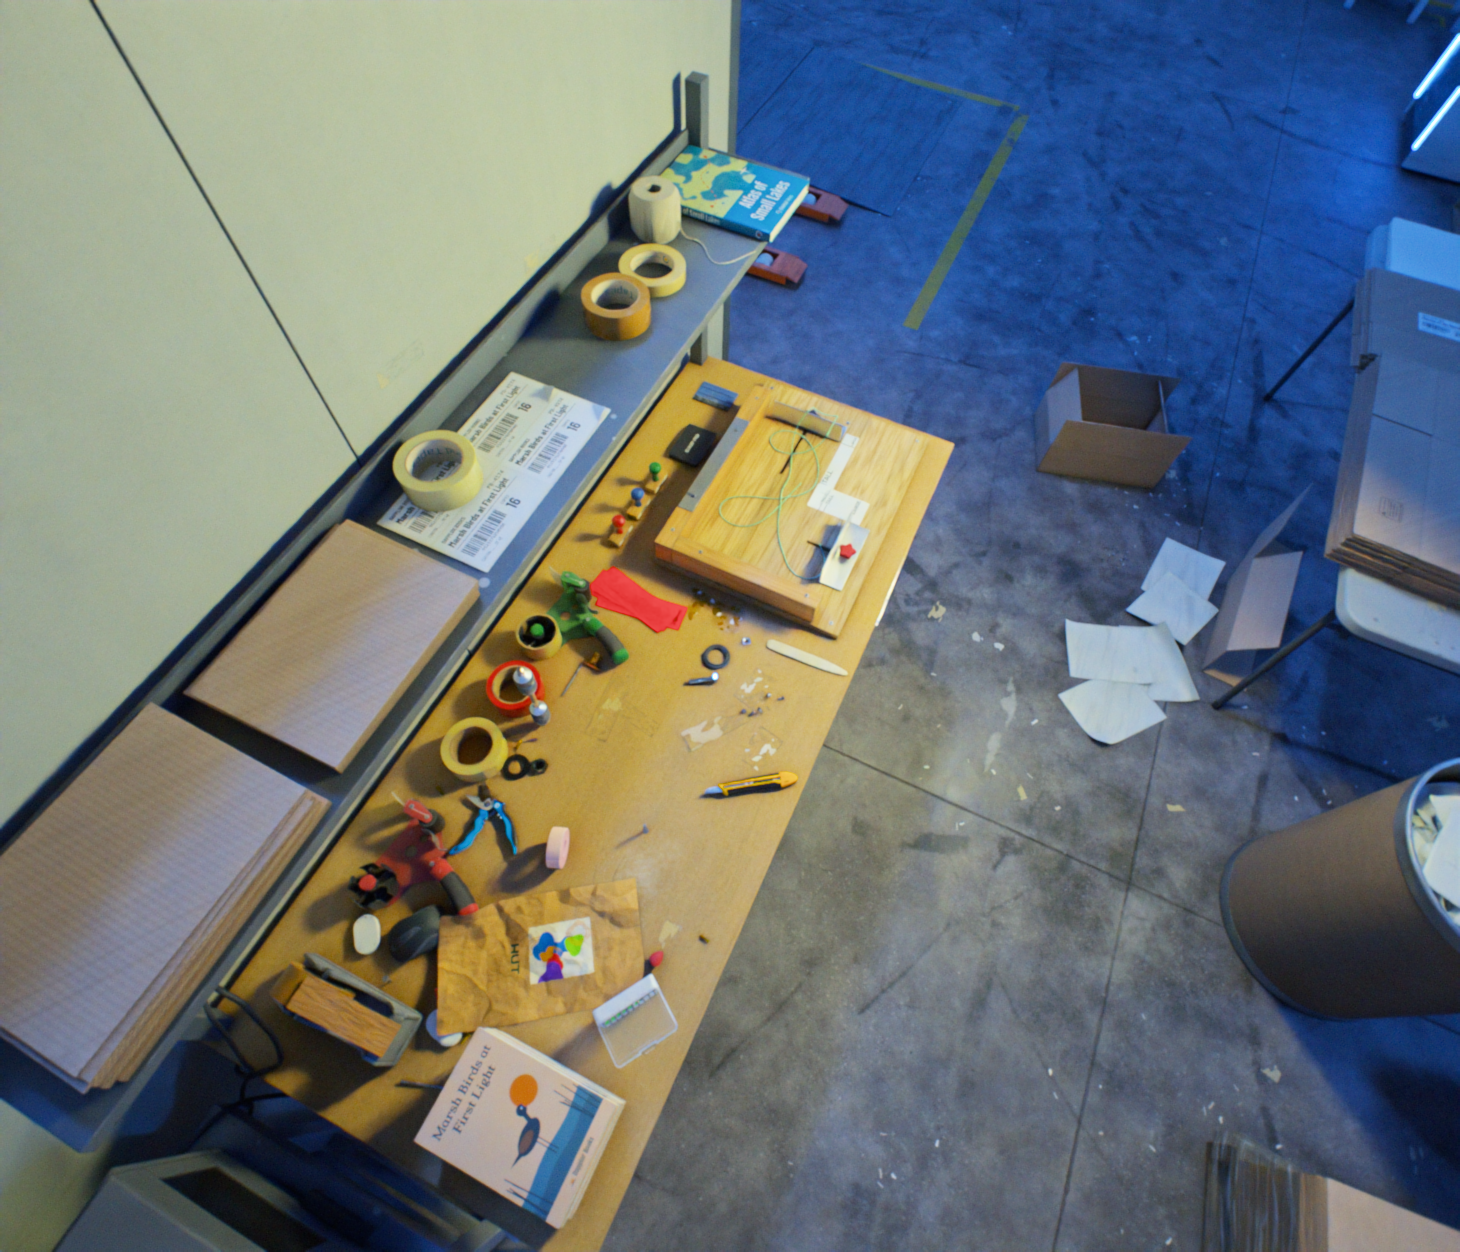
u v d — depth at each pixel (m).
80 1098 0.757
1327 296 3.719
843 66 4.511
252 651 0.956
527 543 1.097
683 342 1.312
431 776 1.492
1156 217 3.990
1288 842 2.101
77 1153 1.152
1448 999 1.730
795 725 1.569
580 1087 1.119
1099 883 2.309
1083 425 2.853
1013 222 3.924
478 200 1.129
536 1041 1.278
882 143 4.194
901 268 3.709
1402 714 2.622
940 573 2.841
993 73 4.663
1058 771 2.478
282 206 0.852
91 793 0.847
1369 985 1.869
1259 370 3.443
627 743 1.538
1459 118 4.003
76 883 0.801
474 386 1.241
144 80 0.685
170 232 0.756
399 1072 1.250
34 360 0.693
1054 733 2.543
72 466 0.759
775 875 2.288
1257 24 5.108
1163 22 5.073
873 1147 1.965
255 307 0.871
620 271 1.363
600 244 1.418
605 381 1.260
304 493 1.046
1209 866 2.345
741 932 2.207
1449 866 1.698
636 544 1.776
